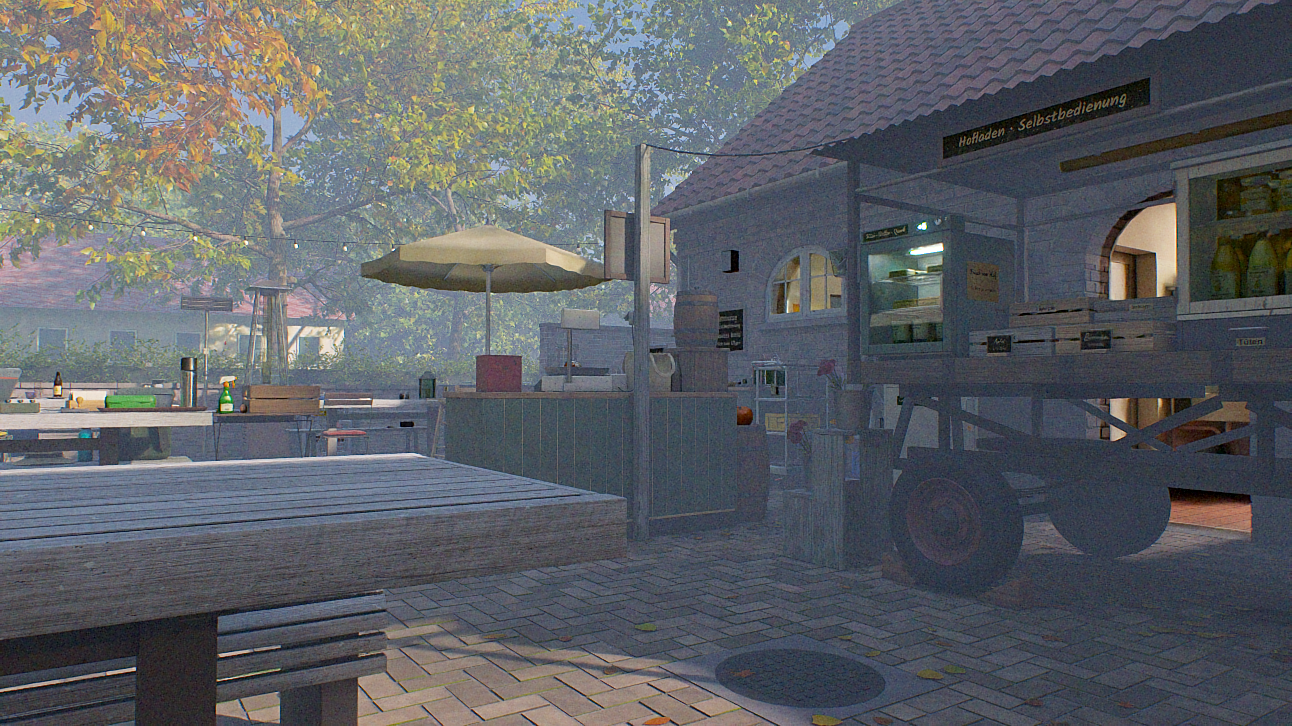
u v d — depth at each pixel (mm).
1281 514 4687
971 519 3510
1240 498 6736
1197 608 3337
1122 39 5537
